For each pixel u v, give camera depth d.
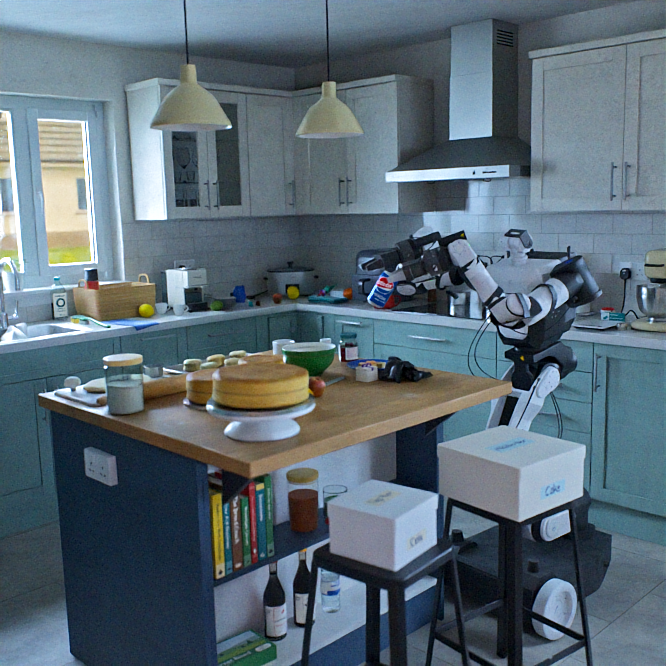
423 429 2.856
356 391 2.565
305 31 4.328
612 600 3.056
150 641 2.382
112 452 2.397
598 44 3.623
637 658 2.669
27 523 3.878
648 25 3.816
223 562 2.219
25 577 3.373
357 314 4.532
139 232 4.779
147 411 2.381
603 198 3.715
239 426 2.096
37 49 4.257
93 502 2.523
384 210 4.650
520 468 2.135
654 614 2.946
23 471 3.796
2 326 4.116
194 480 2.109
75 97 4.437
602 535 3.227
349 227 5.330
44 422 3.838
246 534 2.269
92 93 4.497
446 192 4.746
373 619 2.274
